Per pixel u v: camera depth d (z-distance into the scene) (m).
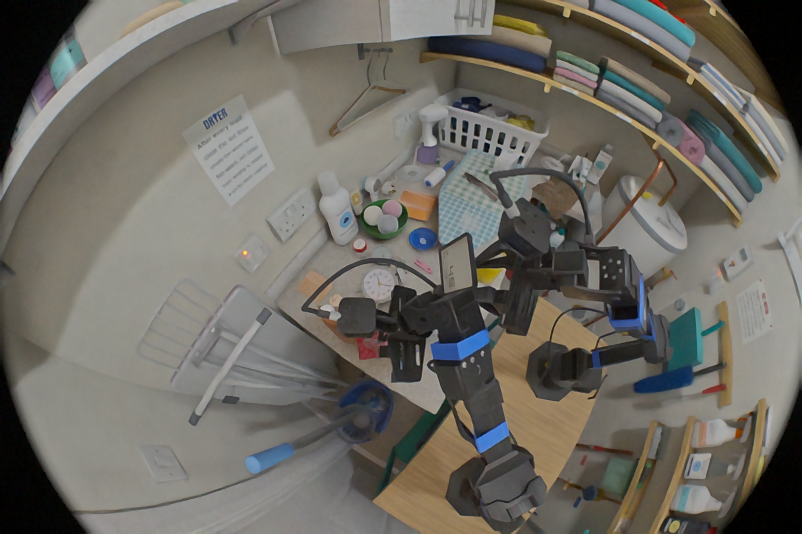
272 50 0.306
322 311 0.262
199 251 0.403
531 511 0.404
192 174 0.318
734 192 0.243
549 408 0.585
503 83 0.948
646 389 0.559
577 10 0.285
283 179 0.541
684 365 0.416
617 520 0.251
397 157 0.977
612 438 0.647
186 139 0.270
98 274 0.183
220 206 0.412
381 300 0.651
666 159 0.635
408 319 0.286
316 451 0.713
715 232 0.428
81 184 0.110
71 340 0.120
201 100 0.255
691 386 0.366
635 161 0.789
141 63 0.085
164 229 0.305
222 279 0.492
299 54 0.363
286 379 0.851
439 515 0.437
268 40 0.282
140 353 0.298
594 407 0.924
